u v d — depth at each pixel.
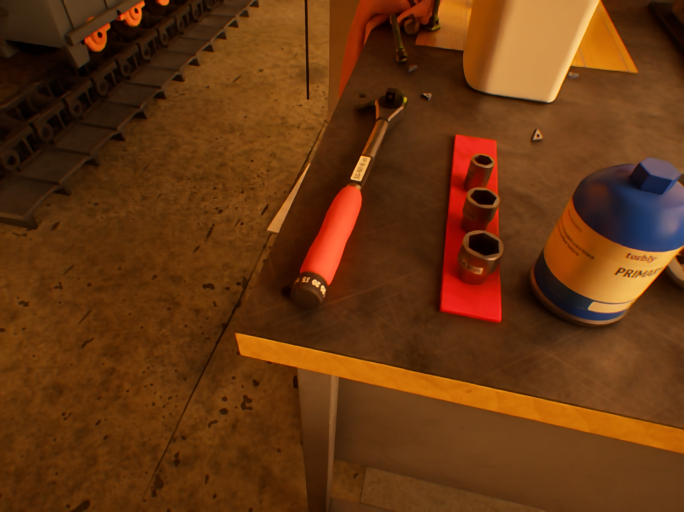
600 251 0.320
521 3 0.542
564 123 0.601
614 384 0.340
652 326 0.379
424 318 0.375
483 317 0.373
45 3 1.646
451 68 0.703
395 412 0.570
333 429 0.596
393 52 0.736
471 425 0.549
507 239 0.444
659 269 0.324
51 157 1.818
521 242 0.442
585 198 0.324
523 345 0.361
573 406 0.331
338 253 0.393
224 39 2.858
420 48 0.750
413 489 0.928
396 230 0.447
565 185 0.508
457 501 0.916
